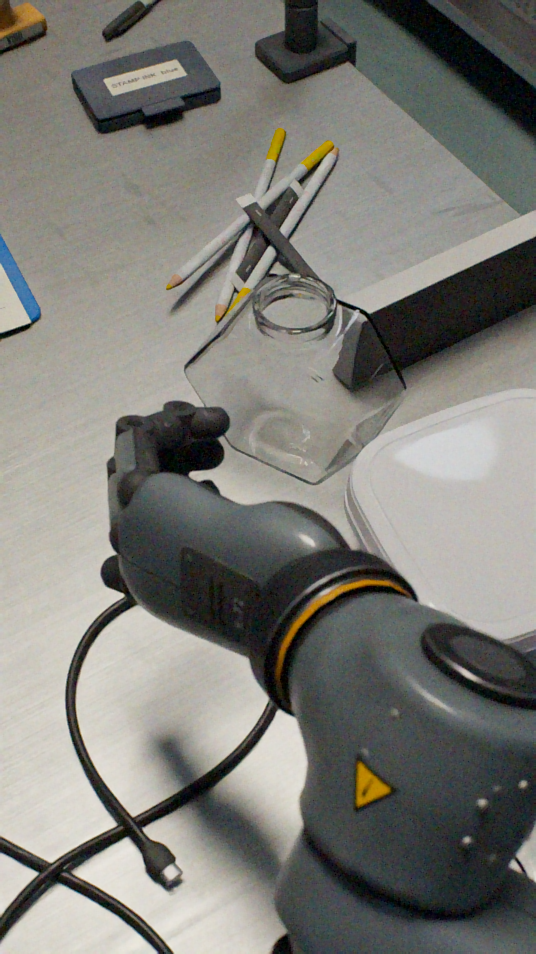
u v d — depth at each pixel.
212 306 0.866
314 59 1.011
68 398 0.819
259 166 0.952
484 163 2.365
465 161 2.369
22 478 0.781
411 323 0.797
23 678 0.700
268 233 0.885
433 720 0.385
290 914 0.424
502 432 0.709
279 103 0.997
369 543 0.679
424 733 0.387
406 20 2.640
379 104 0.995
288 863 0.435
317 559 0.464
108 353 0.842
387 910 0.406
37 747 0.675
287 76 1.007
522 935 0.415
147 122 0.985
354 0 2.686
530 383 0.822
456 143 2.401
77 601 0.729
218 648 0.710
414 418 0.806
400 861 0.396
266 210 0.923
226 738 0.677
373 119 0.984
